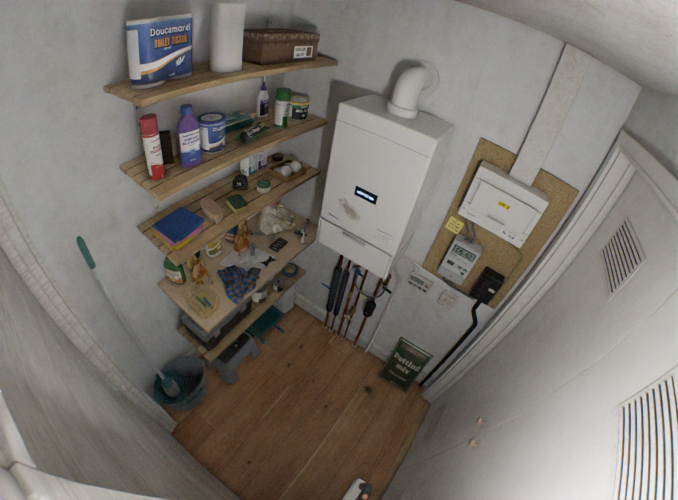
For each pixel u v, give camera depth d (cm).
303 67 106.7
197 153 94.5
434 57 102.4
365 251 139.7
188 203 126.7
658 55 27.1
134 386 116.4
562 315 89.4
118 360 133.4
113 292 115.6
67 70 58.3
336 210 136.0
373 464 171.1
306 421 186.2
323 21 115.9
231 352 189.5
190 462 115.3
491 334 145.0
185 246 108.7
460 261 138.0
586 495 34.1
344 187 126.6
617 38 34.2
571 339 75.2
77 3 48.3
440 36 96.1
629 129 68.6
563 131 89.9
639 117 62.4
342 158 119.2
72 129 69.9
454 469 97.9
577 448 45.6
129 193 102.8
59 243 82.7
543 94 87.3
